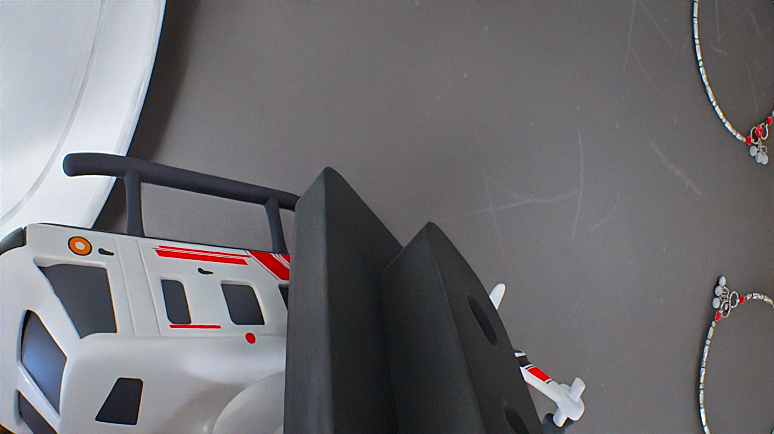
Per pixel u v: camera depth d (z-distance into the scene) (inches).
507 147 8.49
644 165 8.53
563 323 8.58
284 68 8.41
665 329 8.61
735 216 8.59
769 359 8.68
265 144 8.43
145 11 7.42
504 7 8.43
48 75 7.77
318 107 8.43
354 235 2.03
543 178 8.51
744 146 8.56
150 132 8.40
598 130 8.51
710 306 8.62
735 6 8.49
